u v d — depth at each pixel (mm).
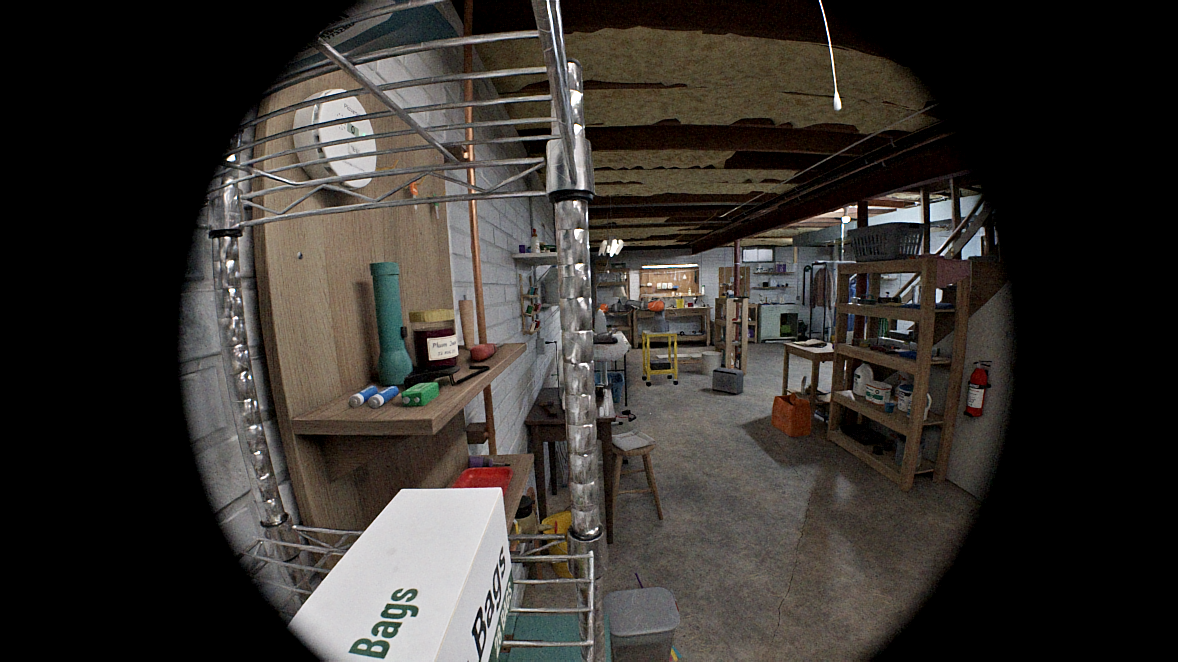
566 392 290
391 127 582
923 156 2123
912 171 2316
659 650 1282
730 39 1202
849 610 1367
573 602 1567
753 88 1546
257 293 363
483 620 177
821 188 3180
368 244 527
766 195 3948
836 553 1736
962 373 2092
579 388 284
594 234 6077
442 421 389
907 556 1611
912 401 2142
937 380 2354
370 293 532
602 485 2584
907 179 2378
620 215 4749
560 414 1894
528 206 2202
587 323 281
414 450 648
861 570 1588
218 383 310
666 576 1704
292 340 374
